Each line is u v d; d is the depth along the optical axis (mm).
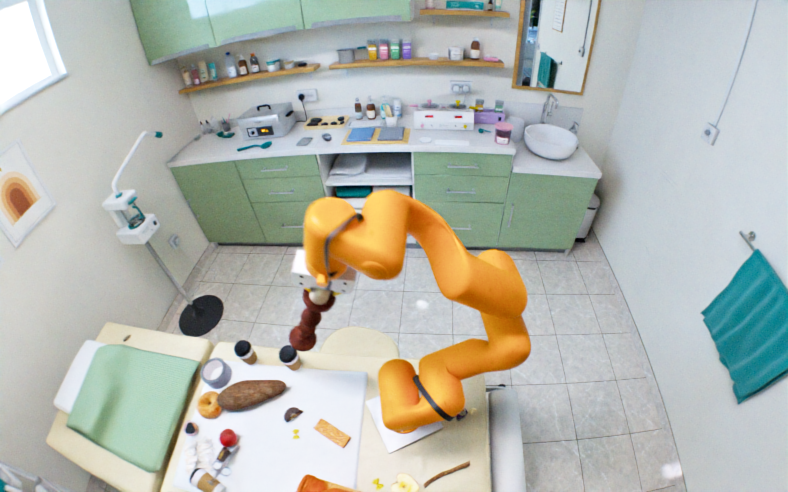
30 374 895
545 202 2014
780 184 770
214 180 2023
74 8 884
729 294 1001
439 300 2134
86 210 1296
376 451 876
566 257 2379
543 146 1817
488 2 1584
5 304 798
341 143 1829
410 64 1786
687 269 1364
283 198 2123
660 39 1367
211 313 2043
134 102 1532
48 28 789
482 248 2444
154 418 880
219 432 893
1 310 773
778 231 796
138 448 795
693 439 1147
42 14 724
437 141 1825
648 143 1665
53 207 1065
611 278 2162
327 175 2091
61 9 808
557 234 2200
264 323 2023
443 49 1822
